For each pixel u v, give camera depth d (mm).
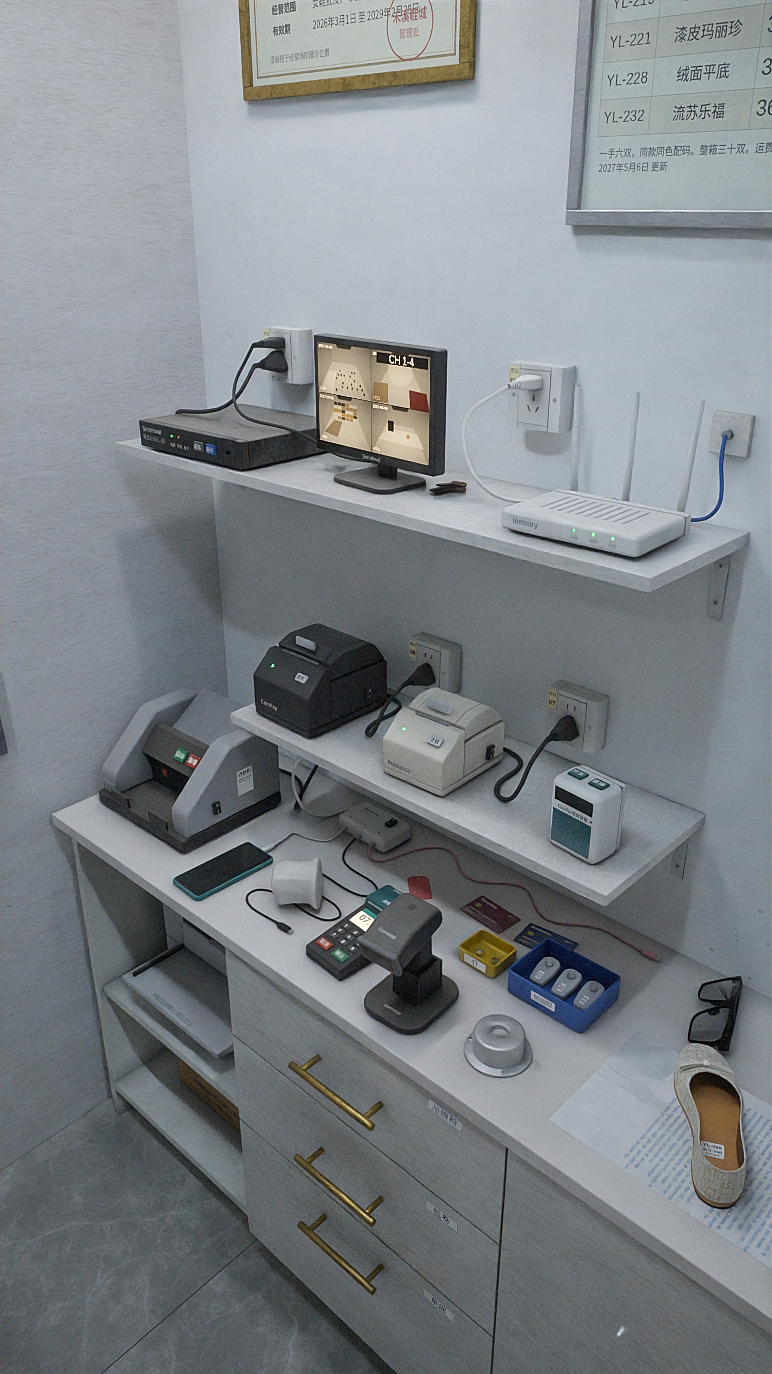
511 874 1731
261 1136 1737
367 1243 1597
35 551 1758
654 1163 1207
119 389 1785
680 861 1492
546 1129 1252
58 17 1529
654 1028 1406
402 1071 1363
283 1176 1727
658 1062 1350
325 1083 1531
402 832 1799
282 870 1622
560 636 1520
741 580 1294
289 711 1648
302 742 1630
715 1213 1147
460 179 1393
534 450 1448
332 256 1595
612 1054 1363
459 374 1497
